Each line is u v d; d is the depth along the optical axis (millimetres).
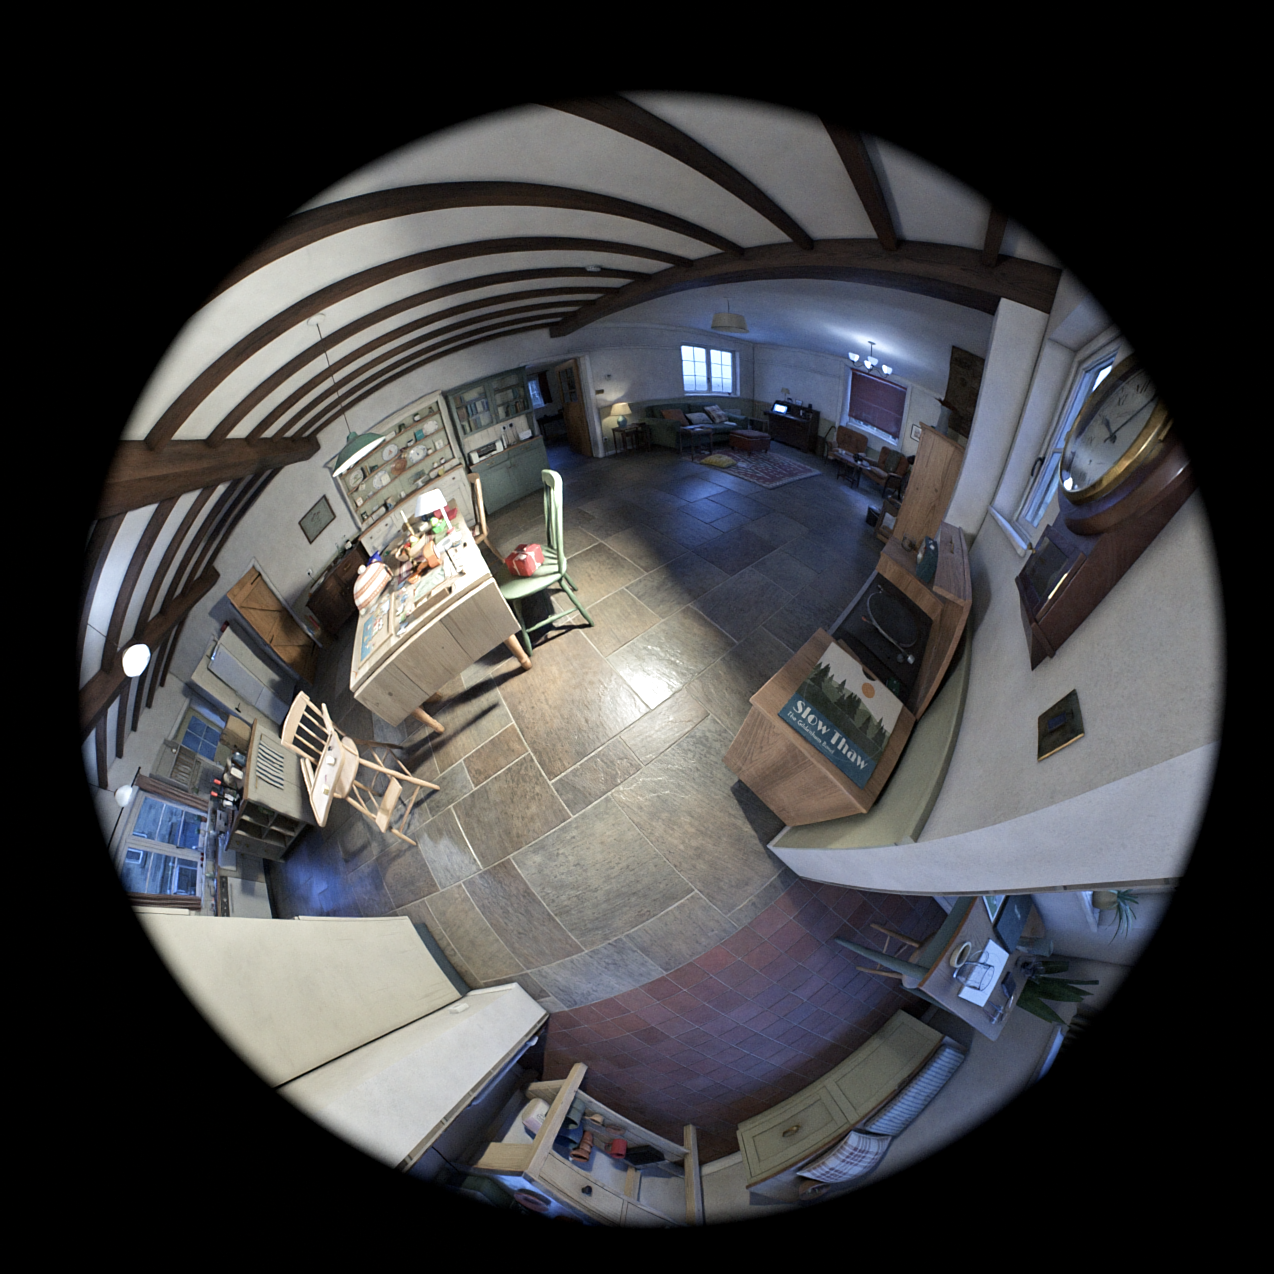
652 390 3341
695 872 1017
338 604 2024
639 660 1656
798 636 1673
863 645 899
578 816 1197
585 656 1698
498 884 965
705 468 3315
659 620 1808
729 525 2397
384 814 830
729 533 2320
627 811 1206
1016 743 129
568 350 2069
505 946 736
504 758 1368
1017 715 150
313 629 1978
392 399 1124
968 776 226
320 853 681
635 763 1336
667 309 1425
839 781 552
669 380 3291
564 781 1297
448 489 2422
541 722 1480
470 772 1319
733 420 3985
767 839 1066
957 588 367
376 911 606
